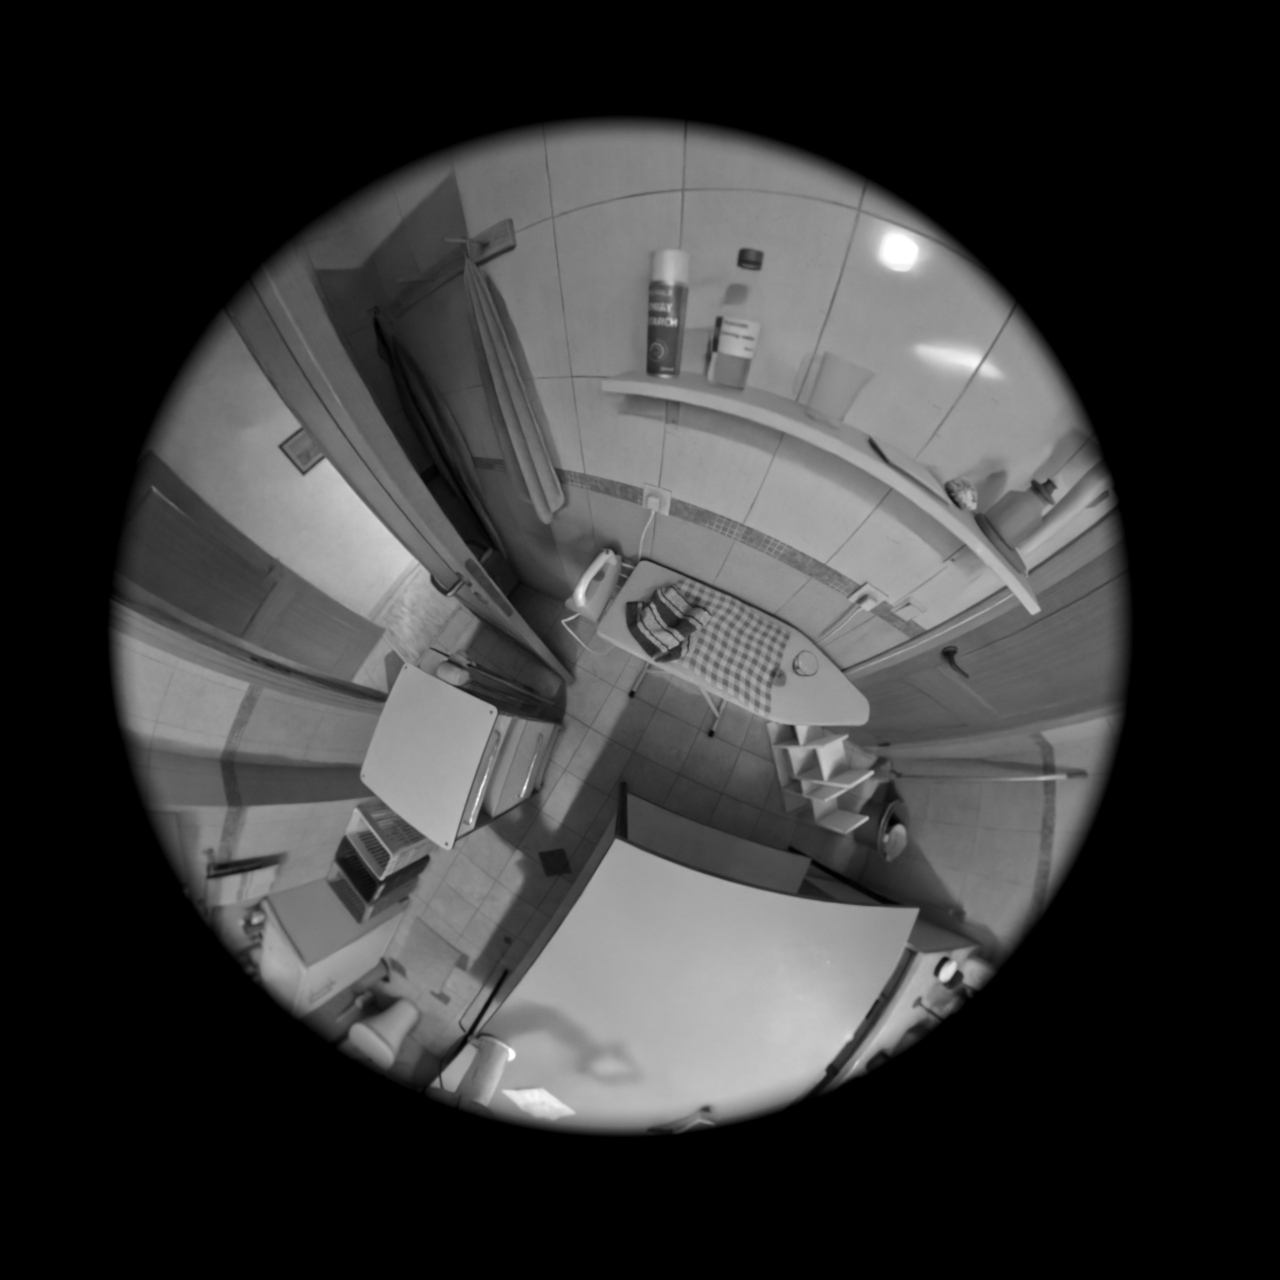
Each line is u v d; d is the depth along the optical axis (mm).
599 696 1463
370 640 1575
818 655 658
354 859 632
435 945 633
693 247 125
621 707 1431
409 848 756
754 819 1091
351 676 1474
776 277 125
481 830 1079
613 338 311
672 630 656
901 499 280
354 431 167
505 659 1576
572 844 1071
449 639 1649
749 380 289
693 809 1149
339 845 589
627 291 220
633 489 650
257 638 676
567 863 1018
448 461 731
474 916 799
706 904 375
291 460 644
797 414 230
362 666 1542
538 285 229
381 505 479
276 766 450
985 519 142
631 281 201
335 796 637
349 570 1398
